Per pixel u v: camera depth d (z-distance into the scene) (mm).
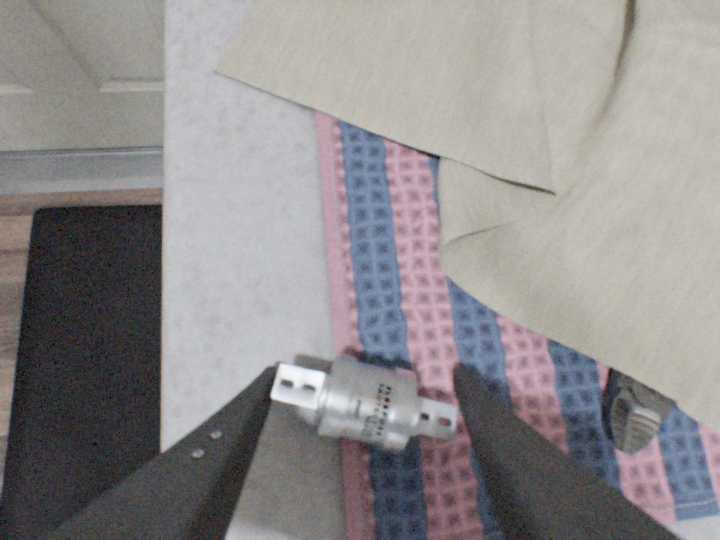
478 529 155
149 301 1046
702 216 167
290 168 184
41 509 919
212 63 196
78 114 955
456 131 180
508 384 168
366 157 185
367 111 186
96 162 1120
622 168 175
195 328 168
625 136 177
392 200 182
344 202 179
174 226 180
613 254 167
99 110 949
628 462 166
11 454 939
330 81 189
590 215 174
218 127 188
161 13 718
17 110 921
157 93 911
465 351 170
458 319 172
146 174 1127
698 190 169
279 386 142
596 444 166
